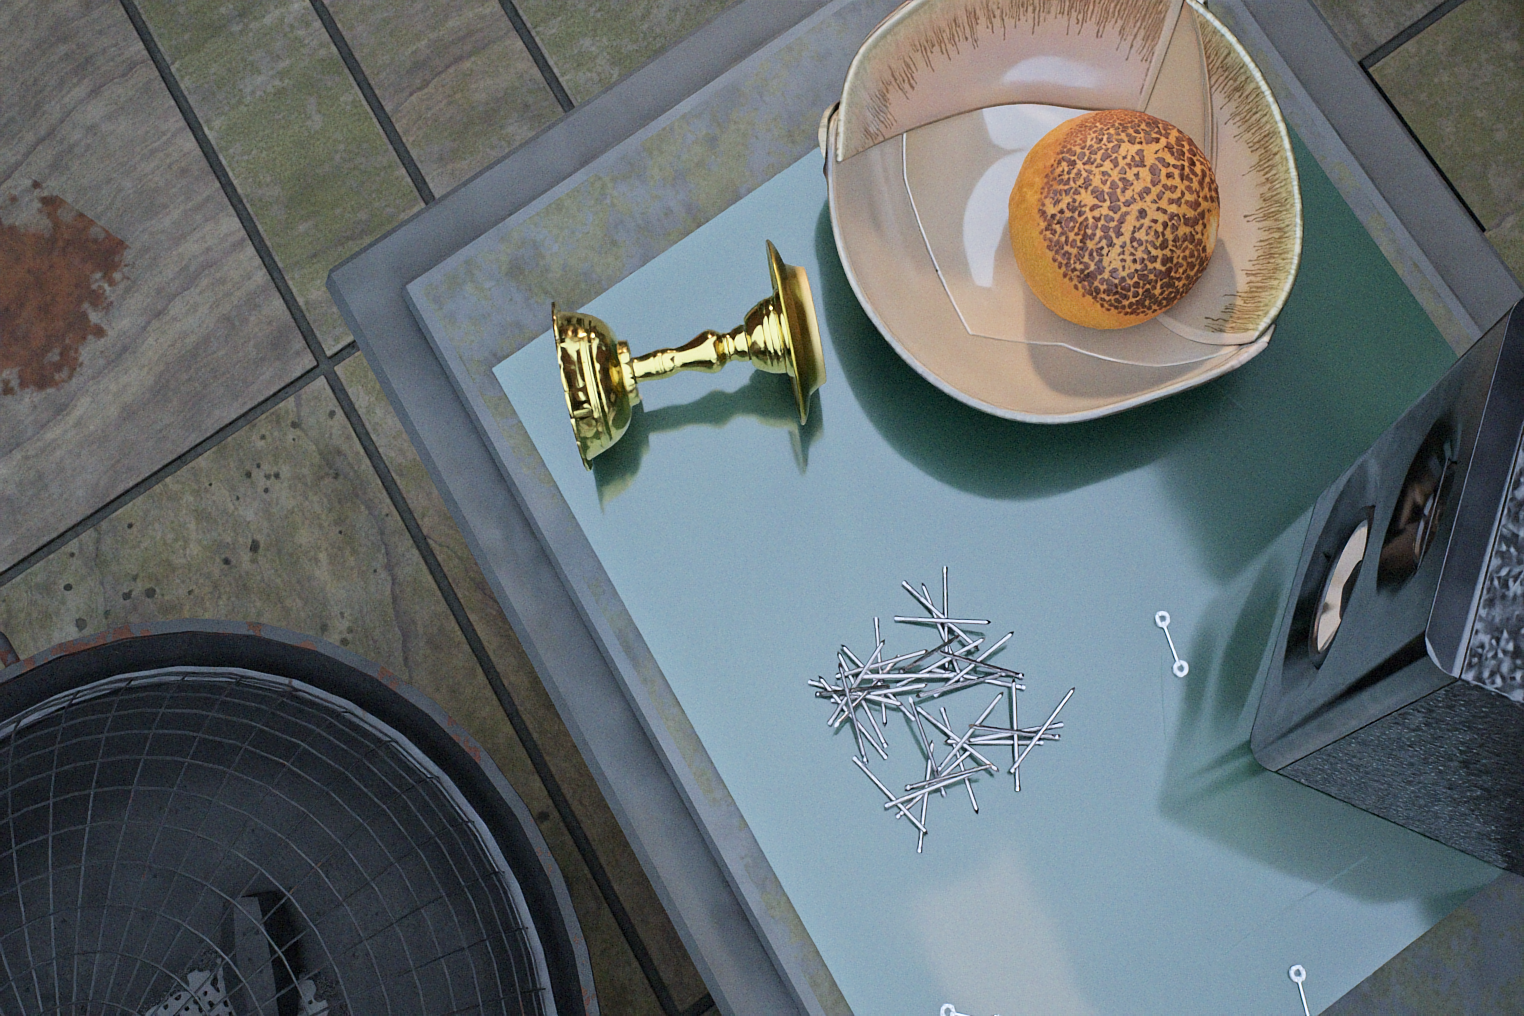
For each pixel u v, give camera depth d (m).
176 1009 1.194
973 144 0.939
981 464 0.904
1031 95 0.936
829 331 0.923
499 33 1.601
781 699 0.877
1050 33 0.923
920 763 0.868
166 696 1.150
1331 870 0.852
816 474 0.905
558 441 0.912
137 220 1.564
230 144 1.579
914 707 0.851
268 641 1.118
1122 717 0.871
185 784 1.193
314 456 1.508
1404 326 0.917
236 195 1.573
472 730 1.449
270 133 1.581
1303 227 0.861
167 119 1.587
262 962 1.170
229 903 1.181
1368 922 0.846
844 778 0.867
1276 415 0.907
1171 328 0.894
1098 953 0.845
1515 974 0.841
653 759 0.889
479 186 0.967
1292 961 0.842
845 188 0.885
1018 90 0.935
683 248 0.937
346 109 1.586
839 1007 0.843
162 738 1.171
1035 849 0.857
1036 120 0.942
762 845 0.860
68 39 1.608
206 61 1.599
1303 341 0.916
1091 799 0.862
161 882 1.201
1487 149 1.552
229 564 1.486
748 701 0.877
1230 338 0.860
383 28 1.605
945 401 0.913
